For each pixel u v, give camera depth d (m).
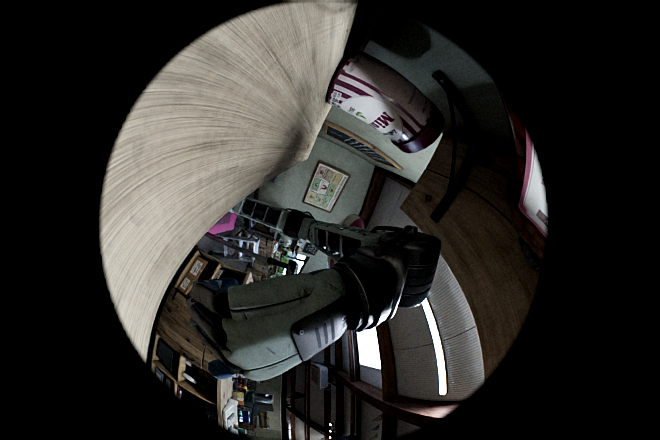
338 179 2.321
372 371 0.958
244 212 0.442
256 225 2.689
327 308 0.052
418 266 0.083
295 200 2.634
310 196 2.558
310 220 0.363
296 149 0.099
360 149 1.212
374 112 0.080
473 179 0.087
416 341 0.672
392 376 0.518
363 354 1.485
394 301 0.068
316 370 1.822
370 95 0.062
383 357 0.827
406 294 0.088
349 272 0.072
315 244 0.322
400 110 0.064
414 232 0.105
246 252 0.621
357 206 2.724
